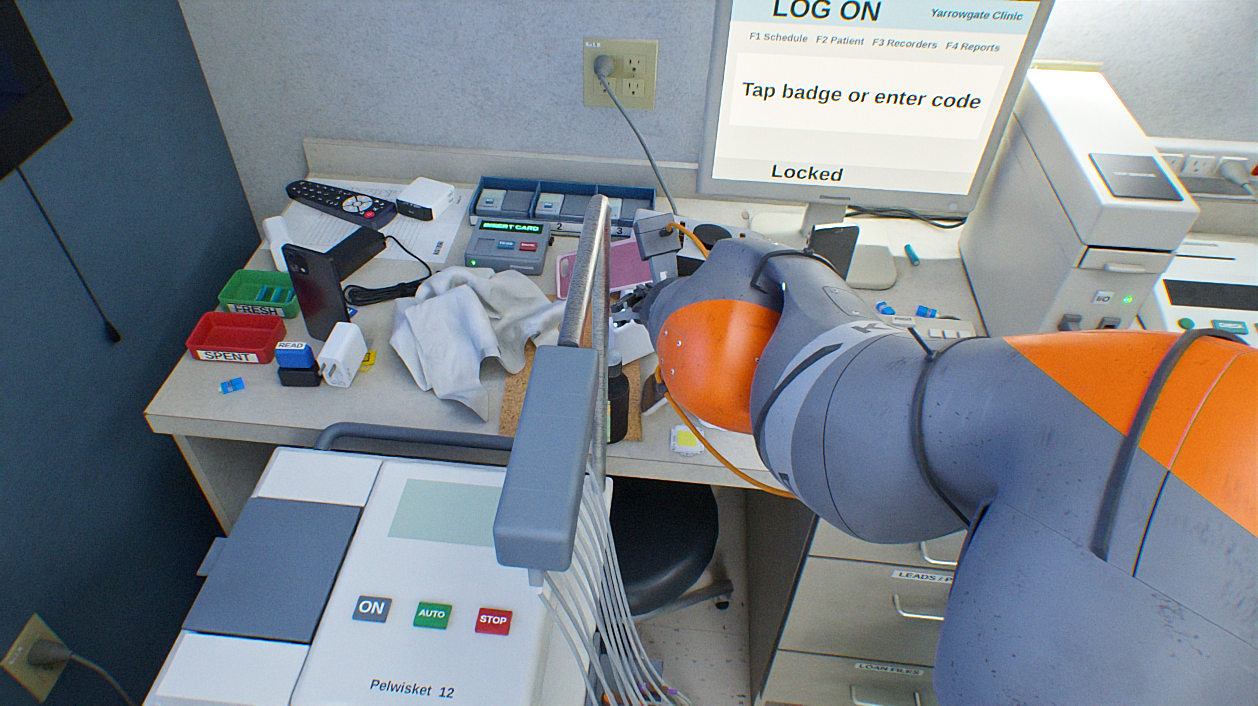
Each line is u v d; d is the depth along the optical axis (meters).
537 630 0.725
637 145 1.388
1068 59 1.215
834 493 0.494
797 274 0.622
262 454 1.342
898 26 1.043
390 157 1.433
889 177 1.189
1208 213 1.338
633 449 1.019
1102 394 0.363
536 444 0.452
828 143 1.163
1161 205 0.885
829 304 0.580
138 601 1.329
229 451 1.238
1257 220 1.337
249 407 1.064
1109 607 0.318
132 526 1.296
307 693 0.682
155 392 1.325
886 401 0.463
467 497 0.825
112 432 1.230
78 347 1.144
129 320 1.247
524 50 1.295
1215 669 0.303
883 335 0.513
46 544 1.117
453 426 1.043
